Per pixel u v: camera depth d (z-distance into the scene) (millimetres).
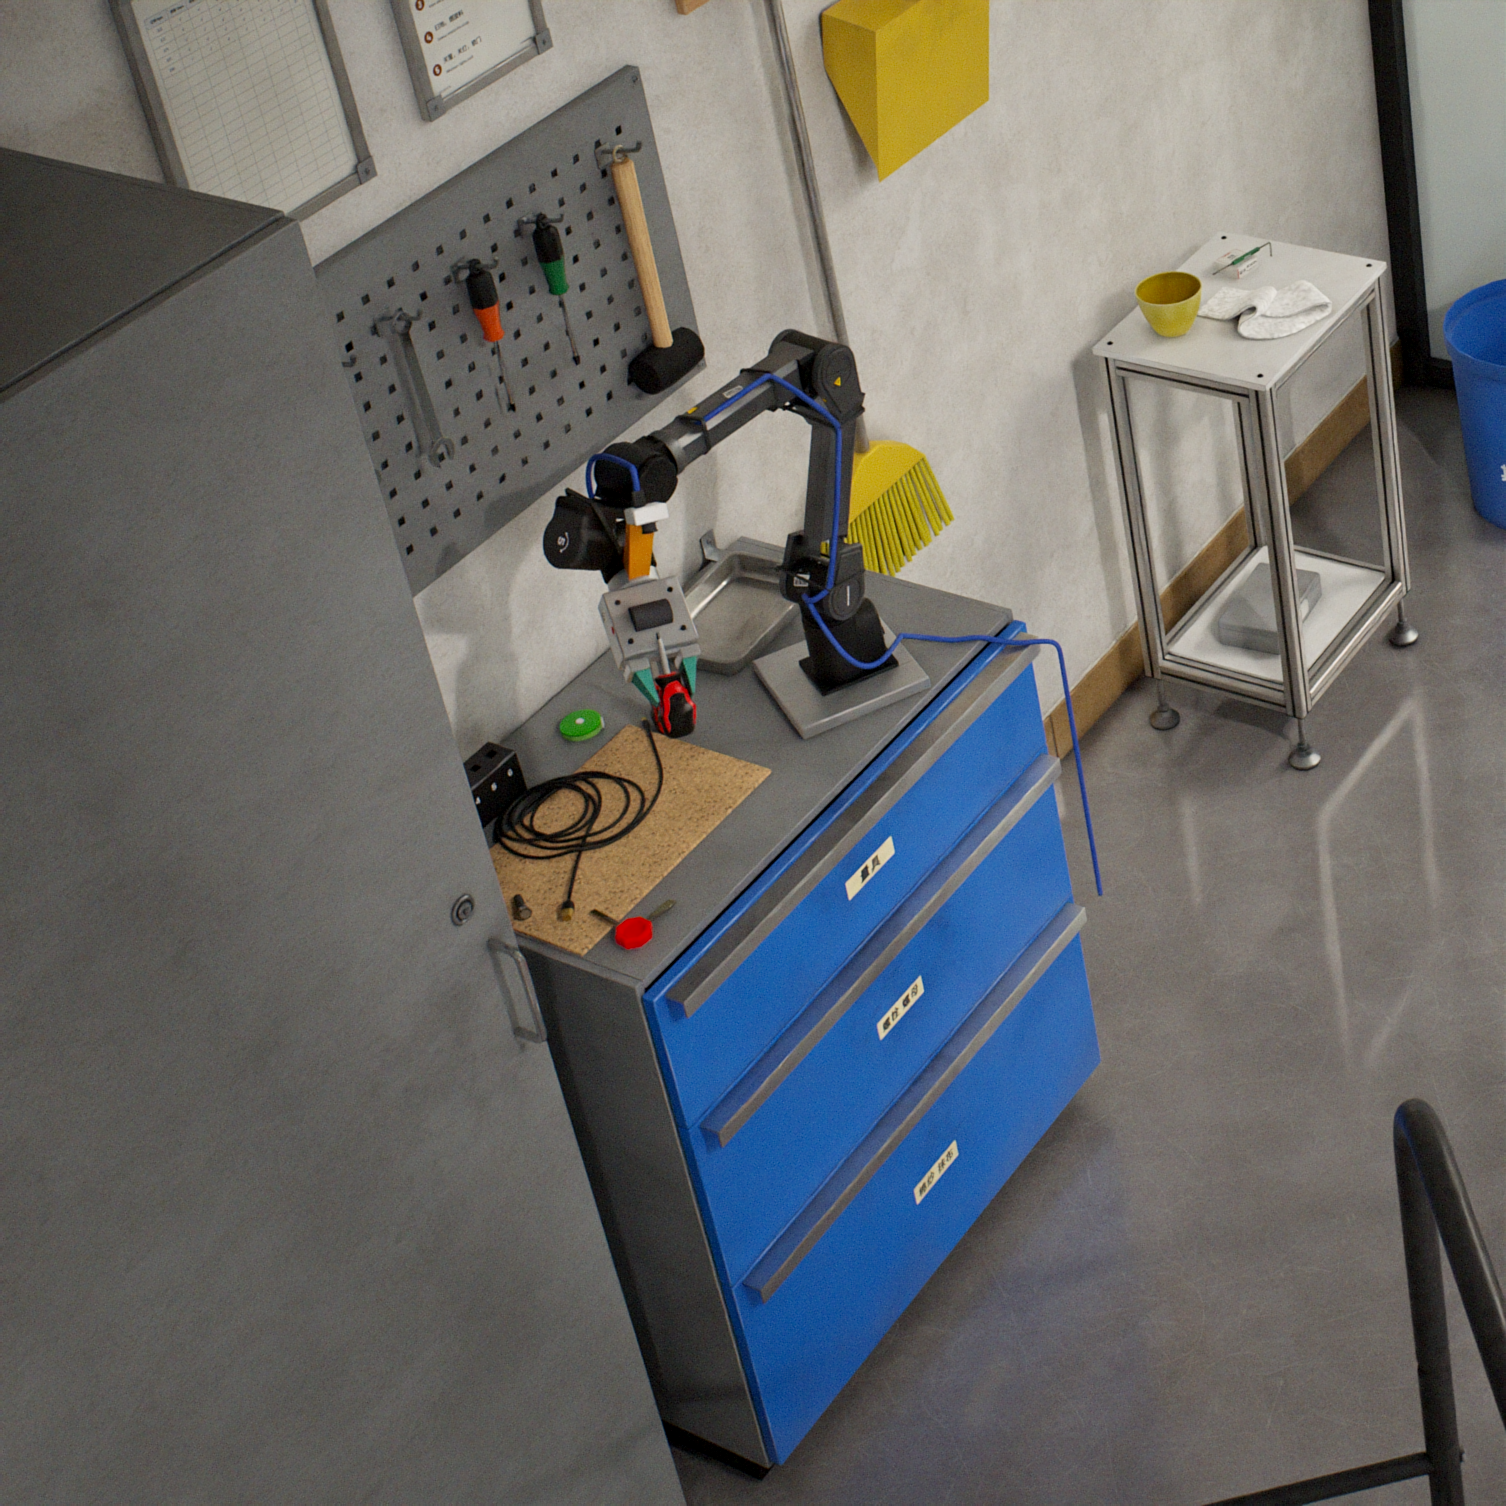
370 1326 2841
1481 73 5106
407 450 3252
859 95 3784
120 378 2378
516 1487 3084
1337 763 4555
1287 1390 3537
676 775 3362
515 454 3377
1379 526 5105
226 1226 2648
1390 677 4731
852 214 3900
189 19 2874
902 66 3800
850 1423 3557
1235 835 4431
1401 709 4656
